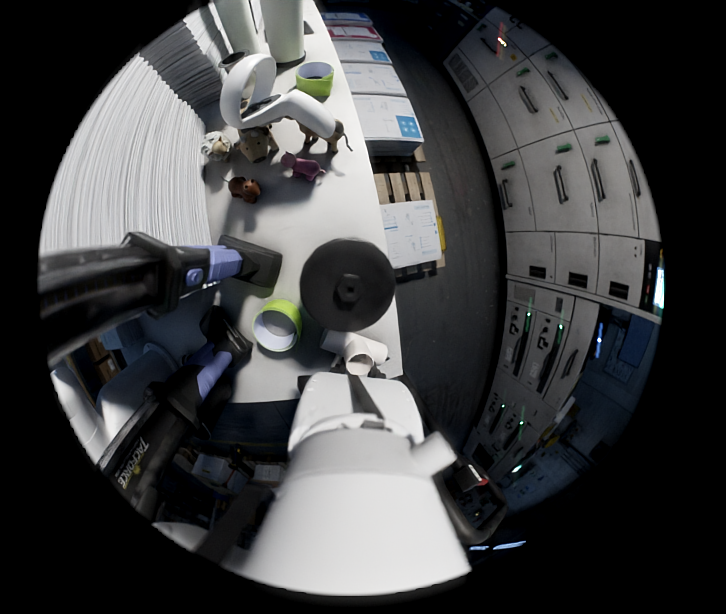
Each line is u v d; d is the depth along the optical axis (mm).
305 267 131
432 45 661
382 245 267
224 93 76
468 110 976
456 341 1397
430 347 1360
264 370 276
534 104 366
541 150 543
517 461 773
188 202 170
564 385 588
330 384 145
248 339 263
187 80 85
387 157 927
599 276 377
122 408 80
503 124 718
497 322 1456
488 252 1296
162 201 122
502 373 1342
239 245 205
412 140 747
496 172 1024
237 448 1276
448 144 1086
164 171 116
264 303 257
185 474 1430
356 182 245
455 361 1443
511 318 1240
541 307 903
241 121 114
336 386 142
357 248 134
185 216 165
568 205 516
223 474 1007
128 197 70
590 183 290
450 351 1407
